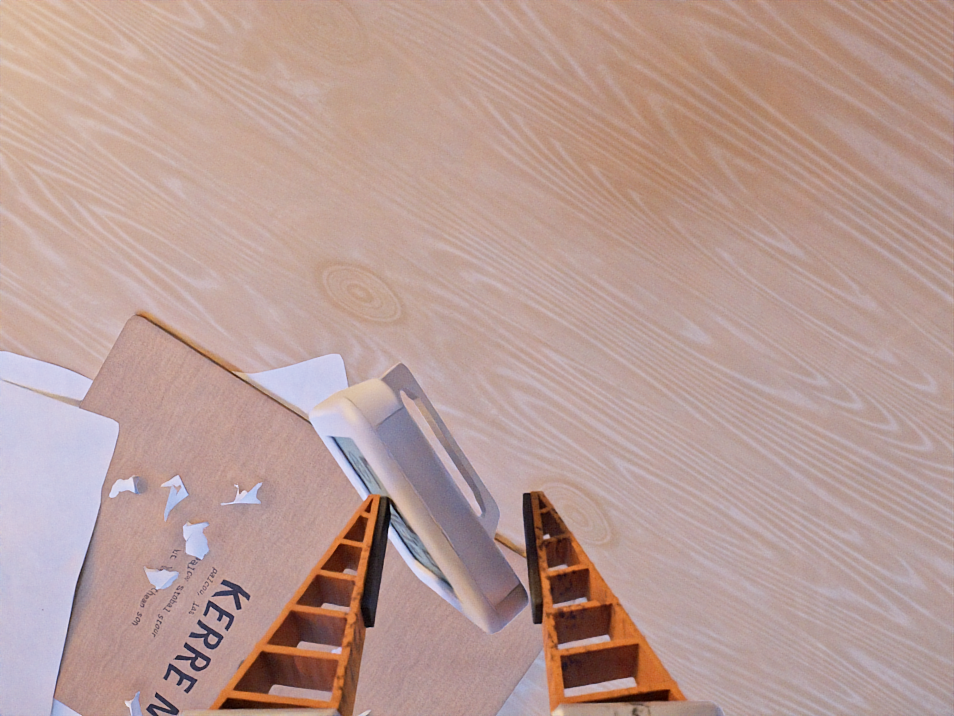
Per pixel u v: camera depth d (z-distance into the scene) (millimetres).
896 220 297
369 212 308
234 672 332
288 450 318
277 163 308
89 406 320
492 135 302
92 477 323
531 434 316
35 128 311
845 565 315
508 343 312
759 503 314
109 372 318
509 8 295
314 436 316
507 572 126
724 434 311
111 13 304
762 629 321
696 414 311
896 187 296
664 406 311
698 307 306
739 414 310
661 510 317
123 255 316
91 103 309
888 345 303
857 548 314
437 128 303
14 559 328
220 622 329
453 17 297
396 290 311
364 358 316
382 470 120
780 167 297
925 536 312
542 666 328
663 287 305
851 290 302
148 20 303
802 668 322
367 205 308
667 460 314
